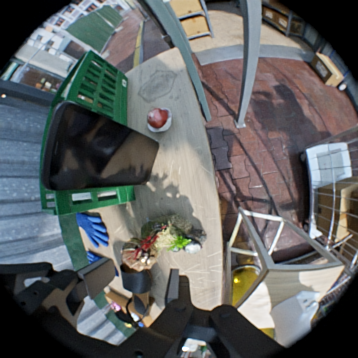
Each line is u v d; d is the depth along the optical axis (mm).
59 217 1290
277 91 728
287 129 735
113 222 293
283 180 772
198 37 1002
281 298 143
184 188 217
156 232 157
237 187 939
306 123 630
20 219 165
